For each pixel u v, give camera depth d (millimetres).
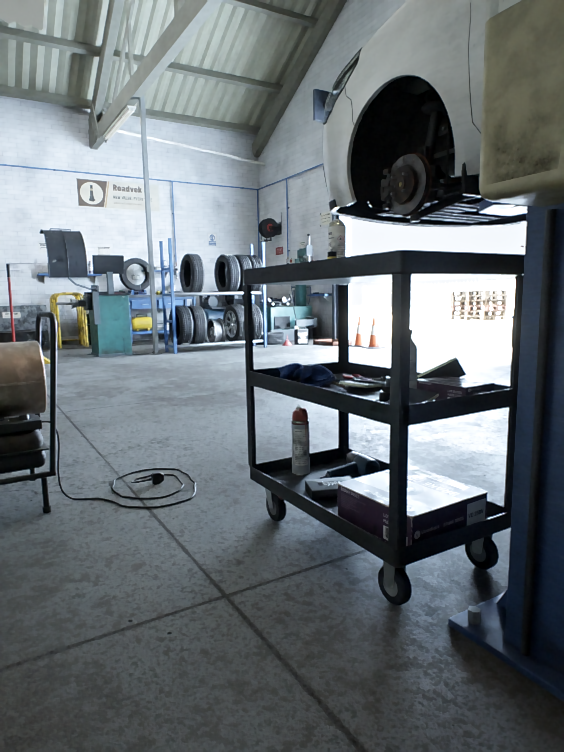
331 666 1091
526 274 1007
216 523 1799
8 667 1107
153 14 7977
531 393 1022
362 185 2707
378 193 2761
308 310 9540
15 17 7518
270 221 10314
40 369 1927
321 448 2666
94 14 7763
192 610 1297
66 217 9259
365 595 1348
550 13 721
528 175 771
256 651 1142
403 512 1207
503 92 793
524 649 1066
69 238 6807
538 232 978
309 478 1837
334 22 8439
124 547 1637
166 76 9031
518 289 1314
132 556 1578
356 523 1446
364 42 7889
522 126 772
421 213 2400
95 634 1211
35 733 936
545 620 1044
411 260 1124
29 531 1765
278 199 10419
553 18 718
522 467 1055
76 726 950
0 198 8720
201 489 2124
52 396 1883
